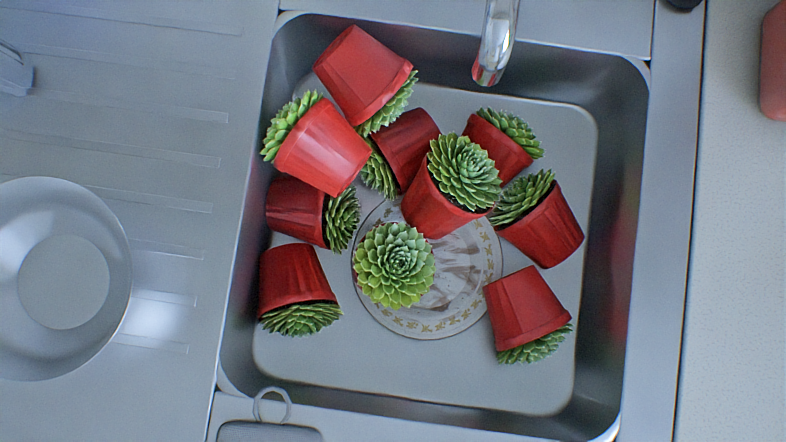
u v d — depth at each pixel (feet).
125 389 2.133
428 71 2.684
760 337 2.162
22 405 2.124
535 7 2.308
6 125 2.247
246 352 2.571
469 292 2.667
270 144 2.265
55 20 2.297
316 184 2.334
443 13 2.304
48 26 2.294
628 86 2.405
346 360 2.668
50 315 2.150
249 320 2.565
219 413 2.125
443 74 2.693
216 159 2.227
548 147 2.785
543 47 2.312
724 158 2.241
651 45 2.296
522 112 2.804
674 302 2.176
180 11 2.302
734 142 2.248
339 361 2.667
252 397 2.136
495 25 1.312
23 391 2.130
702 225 2.210
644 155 2.245
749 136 2.251
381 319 2.641
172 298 2.166
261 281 2.525
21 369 1.982
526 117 2.801
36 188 2.053
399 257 2.374
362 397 2.534
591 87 2.595
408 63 2.343
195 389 2.134
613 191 2.505
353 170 2.338
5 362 1.992
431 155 2.350
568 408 2.601
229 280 2.182
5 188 2.020
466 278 2.689
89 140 2.234
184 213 2.209
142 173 2.226
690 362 2.150
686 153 2.242
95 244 2.176
